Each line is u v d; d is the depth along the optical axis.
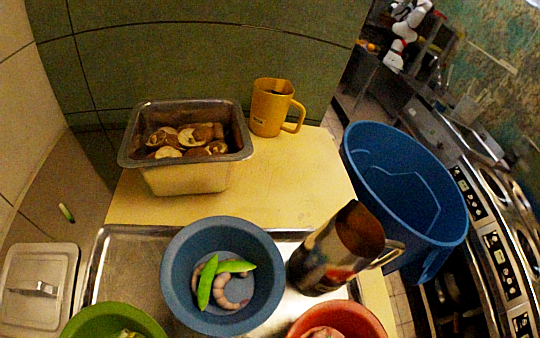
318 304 0.220
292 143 0.450
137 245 0.274
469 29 0.959
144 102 0.296
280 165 0.405
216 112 0.340
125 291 0.239
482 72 0.998
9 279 0.198
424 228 0.862
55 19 0.217
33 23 0.200
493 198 0.710
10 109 0.234
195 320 0.193
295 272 0.270
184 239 0.237
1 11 0.116
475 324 0.844
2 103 0.210
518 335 0.441
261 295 0.239
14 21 0.157
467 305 0.939
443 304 1.060
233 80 0.421
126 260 0.260
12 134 0.255
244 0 0.279
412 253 0.607
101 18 0.254
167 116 0.323
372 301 0.286
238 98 0.461
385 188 1.083
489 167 0.924
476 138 1.080
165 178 0.276
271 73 0.412
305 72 0.411
